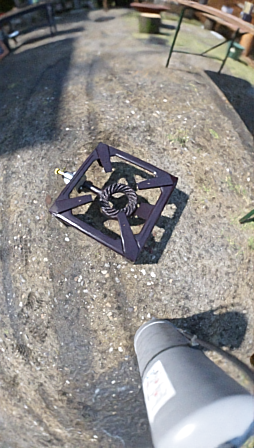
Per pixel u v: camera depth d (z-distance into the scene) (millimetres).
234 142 999
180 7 1830
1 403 537
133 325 715
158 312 731
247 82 1315
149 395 271
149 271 780
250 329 692
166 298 748
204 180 906
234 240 819
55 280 763
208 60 1406
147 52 1374
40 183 892
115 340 696
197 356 328
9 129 1020
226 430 112
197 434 119
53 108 1063
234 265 785
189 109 1069
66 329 704
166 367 316
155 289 759
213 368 262
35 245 803
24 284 752
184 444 114
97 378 639
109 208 732
